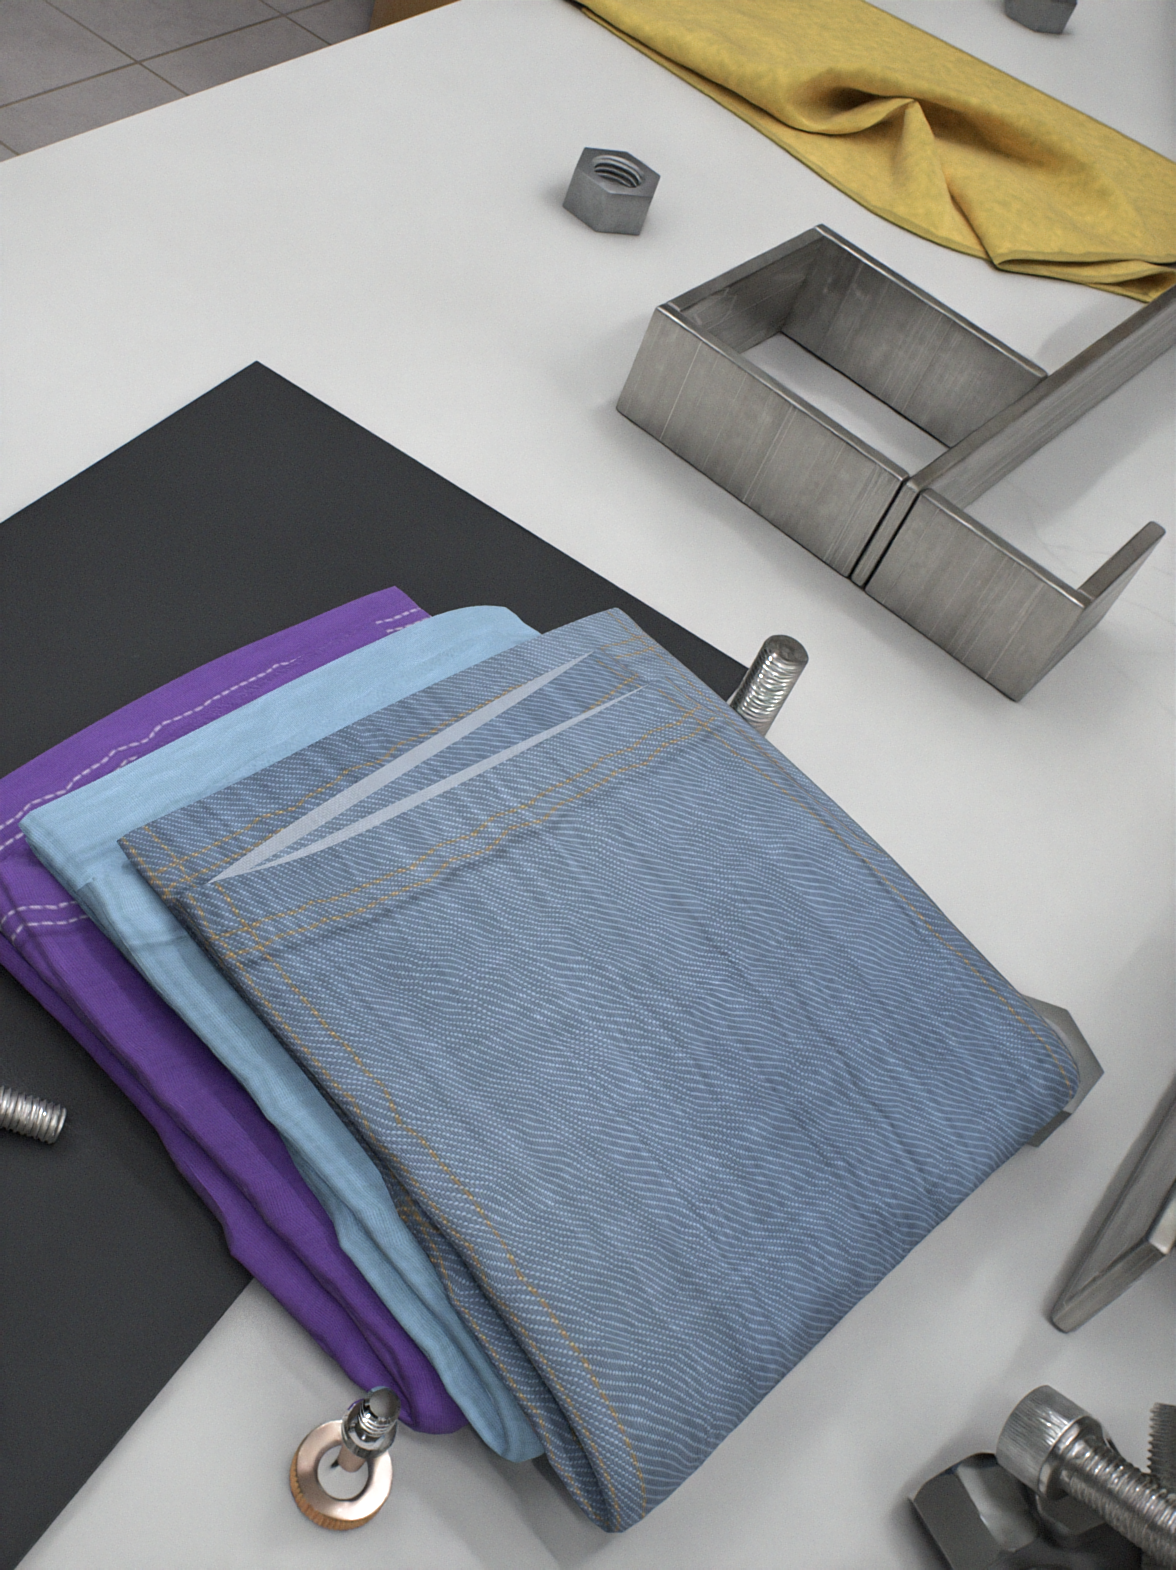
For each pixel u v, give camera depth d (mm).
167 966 329
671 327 526
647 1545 318
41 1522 291
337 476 492
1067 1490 317
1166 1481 323
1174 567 578
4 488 460
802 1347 326
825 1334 335
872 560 518
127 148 584
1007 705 507
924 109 740
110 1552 295
